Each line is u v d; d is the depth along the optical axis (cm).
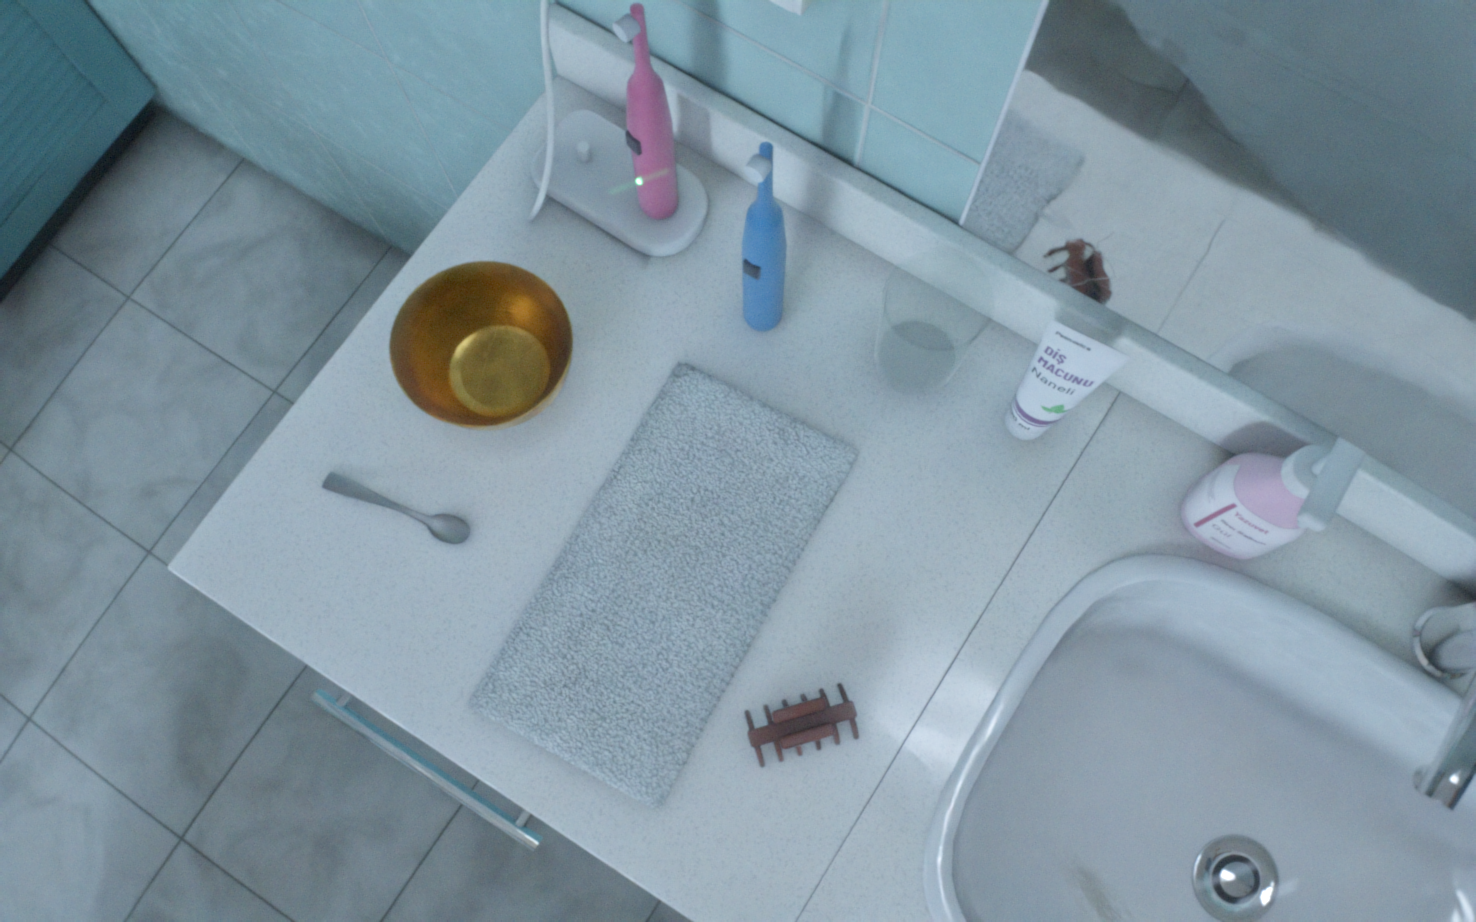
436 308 76.9
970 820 82.6
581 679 73.5
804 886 71.4
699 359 80.0
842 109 71.1
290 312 172.0
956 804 72.2
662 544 75.8
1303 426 71.5
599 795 72.7
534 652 73.8
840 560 76.4
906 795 72.7
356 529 76.9
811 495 76.5
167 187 177.3
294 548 76.6
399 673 74.5
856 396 79.3
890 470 78.0
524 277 75.5
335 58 114.7
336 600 75.7
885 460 78.2
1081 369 66.9
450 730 73.6
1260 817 85.1
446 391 77.8
